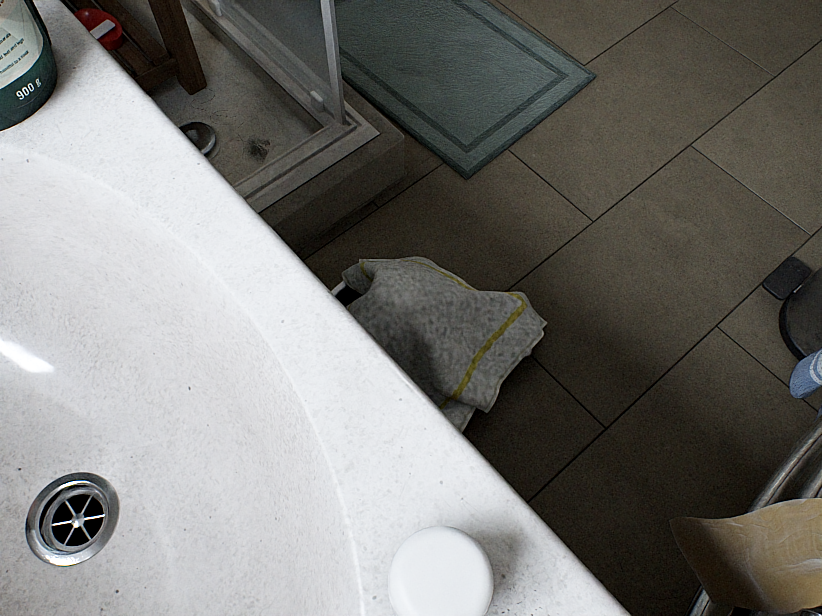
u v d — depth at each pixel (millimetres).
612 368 1256
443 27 1642
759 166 1467
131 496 483
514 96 1544
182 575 456
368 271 1206
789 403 1228
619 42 1631
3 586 454
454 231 1388
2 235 496
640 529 1129
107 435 501
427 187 1437
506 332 1213
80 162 452
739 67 1597
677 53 1616
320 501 373
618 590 1086
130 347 505
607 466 1175
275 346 394
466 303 1190
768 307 1315
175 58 1387
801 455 747
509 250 1369
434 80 1565
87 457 496
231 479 464
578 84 1559
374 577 338
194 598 448
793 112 1536
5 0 415
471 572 293
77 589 456
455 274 1343
